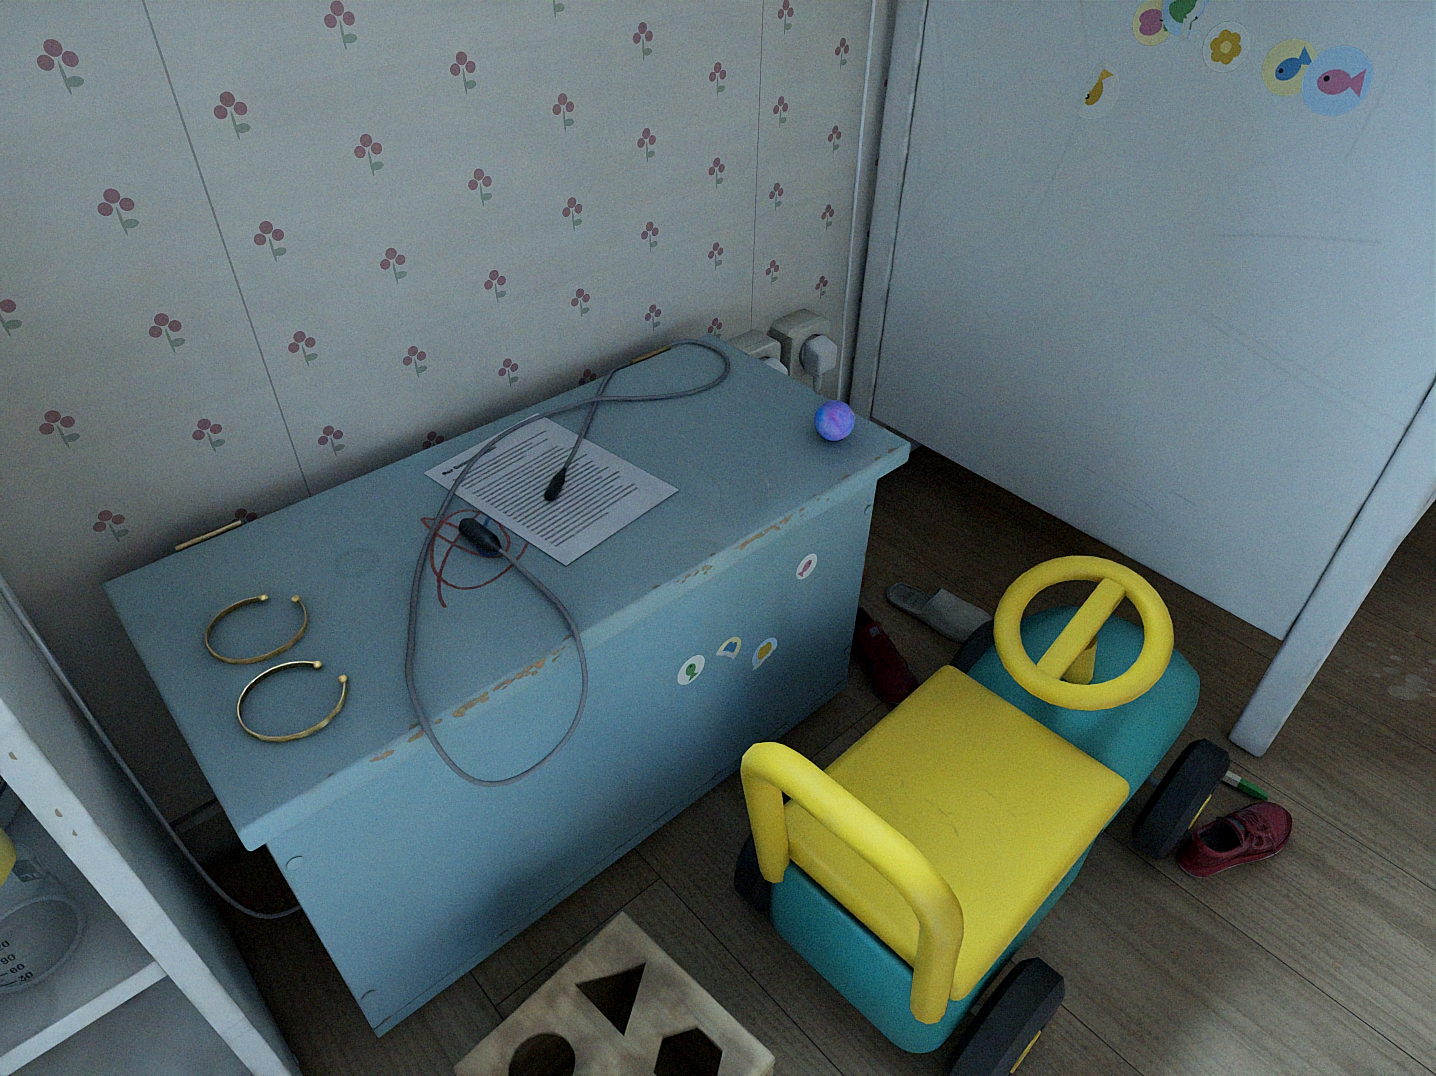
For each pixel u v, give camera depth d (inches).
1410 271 28.51
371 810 24.13
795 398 34.56
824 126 39.30
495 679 23.71
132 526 27.59
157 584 26.16
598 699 28.75
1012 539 51.84
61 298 23.42
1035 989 27.61
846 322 47.46
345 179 26.86
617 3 29.95
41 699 19.67
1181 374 35.63
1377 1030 31.55
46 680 22.20
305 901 24.11
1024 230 38.04
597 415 33.40
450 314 31.49
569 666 26.90
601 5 29.61
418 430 32.94
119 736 30.73
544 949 33.37
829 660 39.01
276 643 24.51
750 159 37.35
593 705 28.72
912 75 38.68
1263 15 28.50
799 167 39.50
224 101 23.75
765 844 26.41
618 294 36.15
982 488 55.48
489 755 26.39
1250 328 32.94
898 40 38.43
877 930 25.80
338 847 23.96
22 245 22.29
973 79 36.81
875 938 26.27
